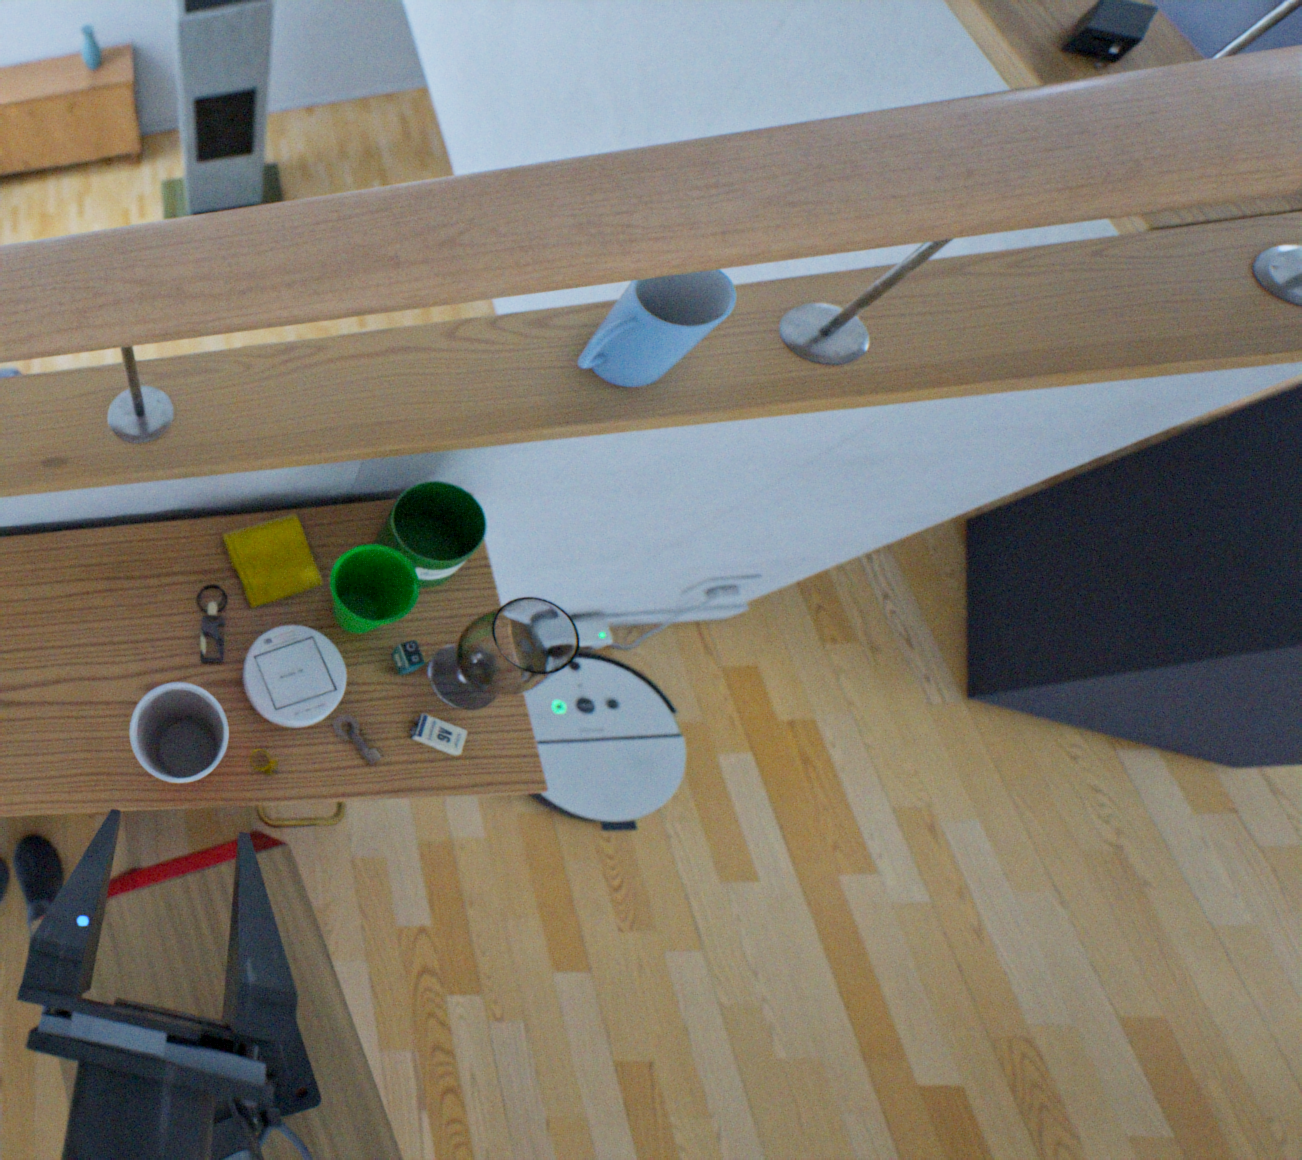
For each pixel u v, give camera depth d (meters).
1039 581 1.234
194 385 0.748
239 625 0.773
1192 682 1.036
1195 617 1.008
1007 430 0.731
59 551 0.840
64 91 5.244
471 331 0.719
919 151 0.471
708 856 1.276
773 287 0.684
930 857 1.225
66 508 0.825
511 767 0.680
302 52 5.464
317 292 0.514
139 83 5.646
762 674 1.368
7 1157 1.278
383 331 0.735
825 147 0.484
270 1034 0.276
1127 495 1.139
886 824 1.251
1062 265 0.647
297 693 0.701
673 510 0.901
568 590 1.224
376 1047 1.251
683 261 0.487
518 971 1.258
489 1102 1.198
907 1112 1.113
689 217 0.482
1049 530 1.243
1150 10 0.702
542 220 0.499
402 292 0.509
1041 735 1.263
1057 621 1.186
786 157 0.486
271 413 0.721
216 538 0.814
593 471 0.786
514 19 1.789
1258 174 0.439
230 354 0.755
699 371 0.665
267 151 5.760
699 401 0.654
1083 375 0.611
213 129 4.747
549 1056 1.208
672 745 1.277
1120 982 1.128
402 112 5.683
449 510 0.745
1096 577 1.148
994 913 1.184
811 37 0.983
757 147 0.493
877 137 0.481
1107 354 0.612
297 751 0.716
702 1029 1.189
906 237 0.473
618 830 1.312
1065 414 0.704
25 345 0.547
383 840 1.367
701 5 1.175
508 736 0.690
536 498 0.849
